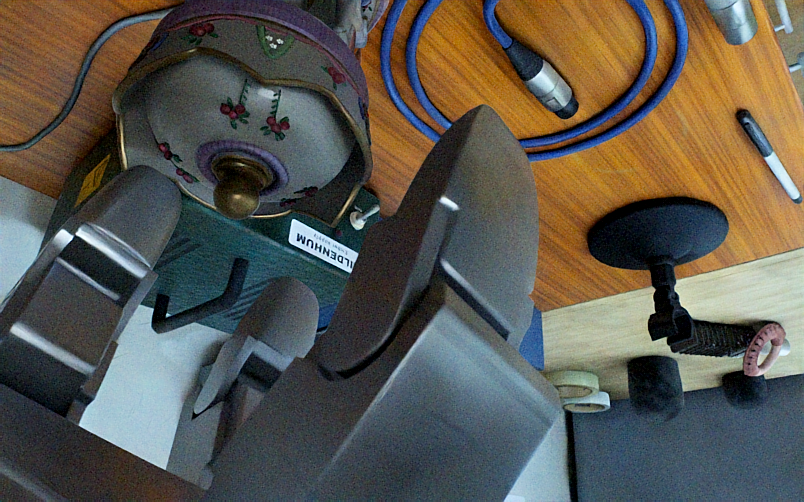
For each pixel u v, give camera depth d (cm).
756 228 51.0
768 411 94.2
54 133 44.6
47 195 53.6
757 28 29.7
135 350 58.5
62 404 12.0
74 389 11.8
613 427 113.2
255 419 7.2
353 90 19.0
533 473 107.3
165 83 17.7
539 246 56.8
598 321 74.5
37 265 13.0
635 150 42.3
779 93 35.6
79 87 38.9
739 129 39.2
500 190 8.7
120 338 57.7
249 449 6.9
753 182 44.7
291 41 17.1
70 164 48.6
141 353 58.9
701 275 60.4
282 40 17.0
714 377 94.8
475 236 7.8
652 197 47.7
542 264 60.4
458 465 6.5
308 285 45.3
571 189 47.4
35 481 7.5
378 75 37.0
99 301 12.9
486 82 37.0
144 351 59.2
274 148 18.5
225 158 18.7
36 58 37.0
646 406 83.7
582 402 106.6
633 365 87.4
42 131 43.9
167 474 10.5
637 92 36.0
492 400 6.6
